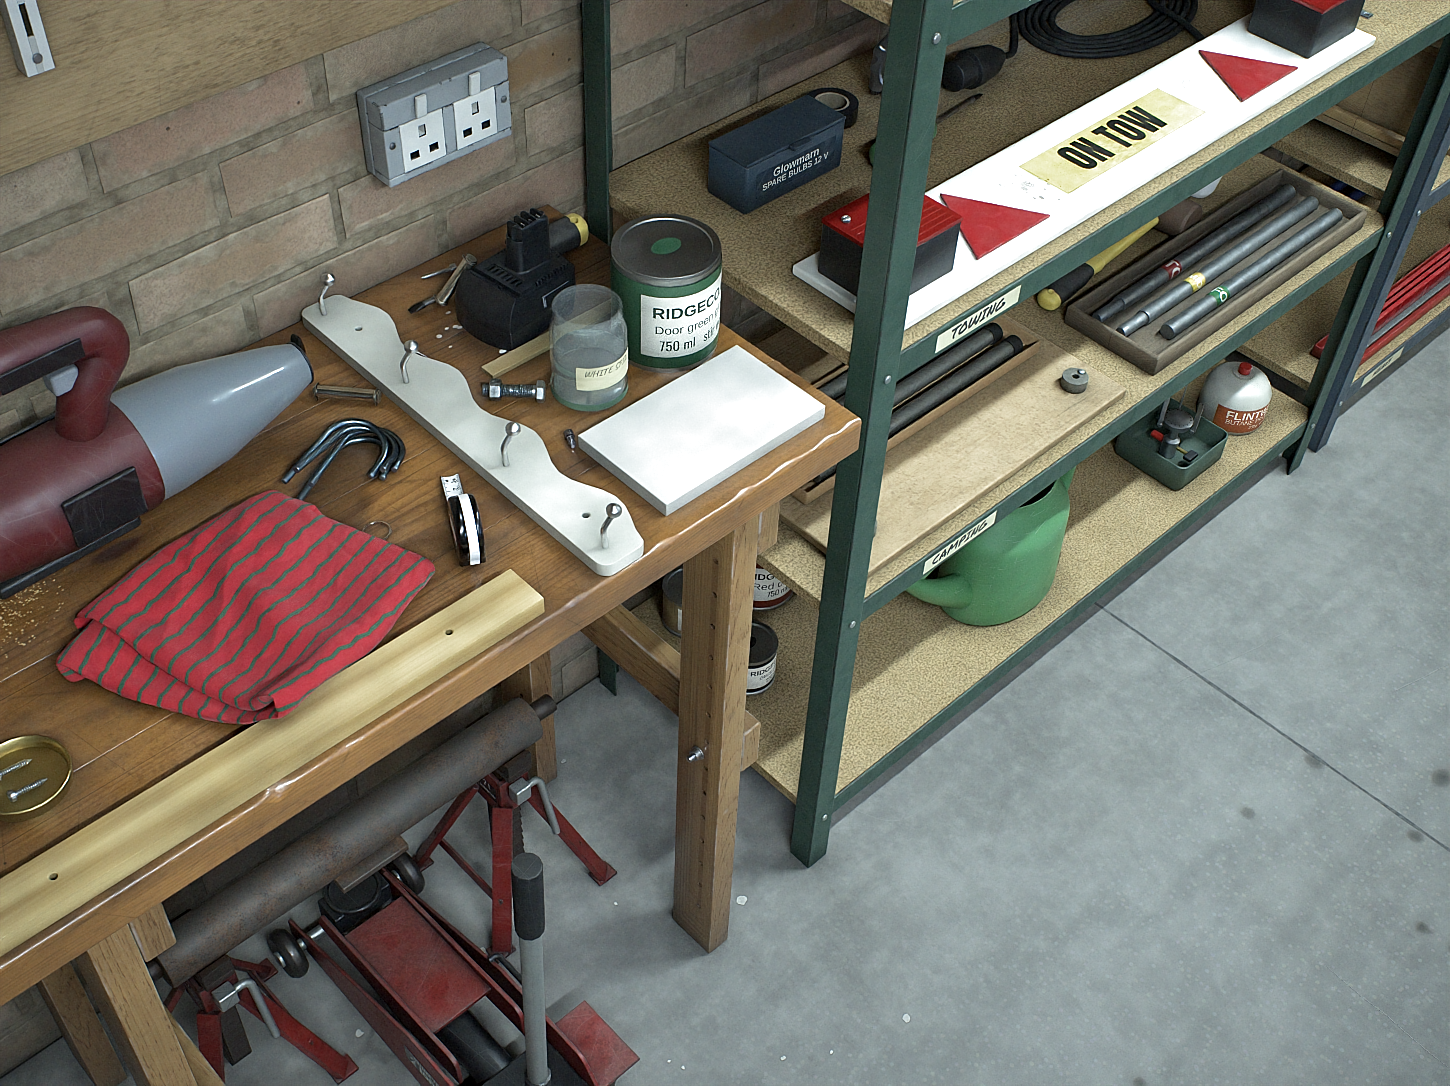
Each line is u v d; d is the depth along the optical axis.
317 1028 1.988
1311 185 2.414
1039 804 2.261
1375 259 2.436
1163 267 2.254
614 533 1.387
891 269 1.469
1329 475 2.756
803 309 1.620
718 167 1.721
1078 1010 2.043
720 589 1.596
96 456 1.313
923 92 1.348
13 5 1.190
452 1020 1.875
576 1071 1.874
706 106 1.854
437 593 1.350
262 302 1.555
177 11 1.303
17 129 1.263
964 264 1.663
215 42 1.342
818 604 1.840
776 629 2.308
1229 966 2.095
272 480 1.436
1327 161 2.515
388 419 1.498
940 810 2.247
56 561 1.343
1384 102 2.478
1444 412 2.883
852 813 2.238
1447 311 2.901
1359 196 3.111
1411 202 2.436
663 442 1.468
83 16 1.250
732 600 1.594
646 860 2.173
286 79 1.434
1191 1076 1.987
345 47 1.459
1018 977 2.073
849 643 1.861
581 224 1.674
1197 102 1.903
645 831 2.205
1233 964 2.097
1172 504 2.518
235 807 1.194
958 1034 2.014
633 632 1.884
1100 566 2.419
